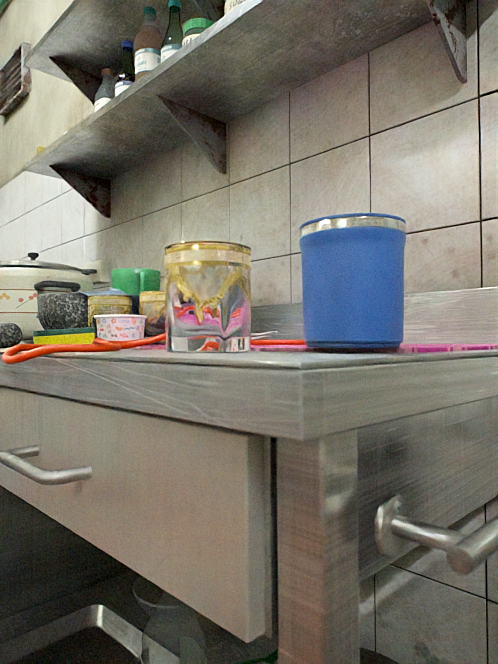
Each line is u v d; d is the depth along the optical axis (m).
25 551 1.121
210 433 0.309
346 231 0.361
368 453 0.370
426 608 0.832
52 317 0.921
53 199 1.989
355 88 0.943
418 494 0.424
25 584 1.120
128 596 1.157
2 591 1.085
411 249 0.857
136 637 0.959
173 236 1.377
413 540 0.274
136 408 0.347
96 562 1.242
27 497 0.536
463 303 0.765
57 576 1.171
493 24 0.761
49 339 0.720
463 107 0.793
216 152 1.190
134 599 1.144
